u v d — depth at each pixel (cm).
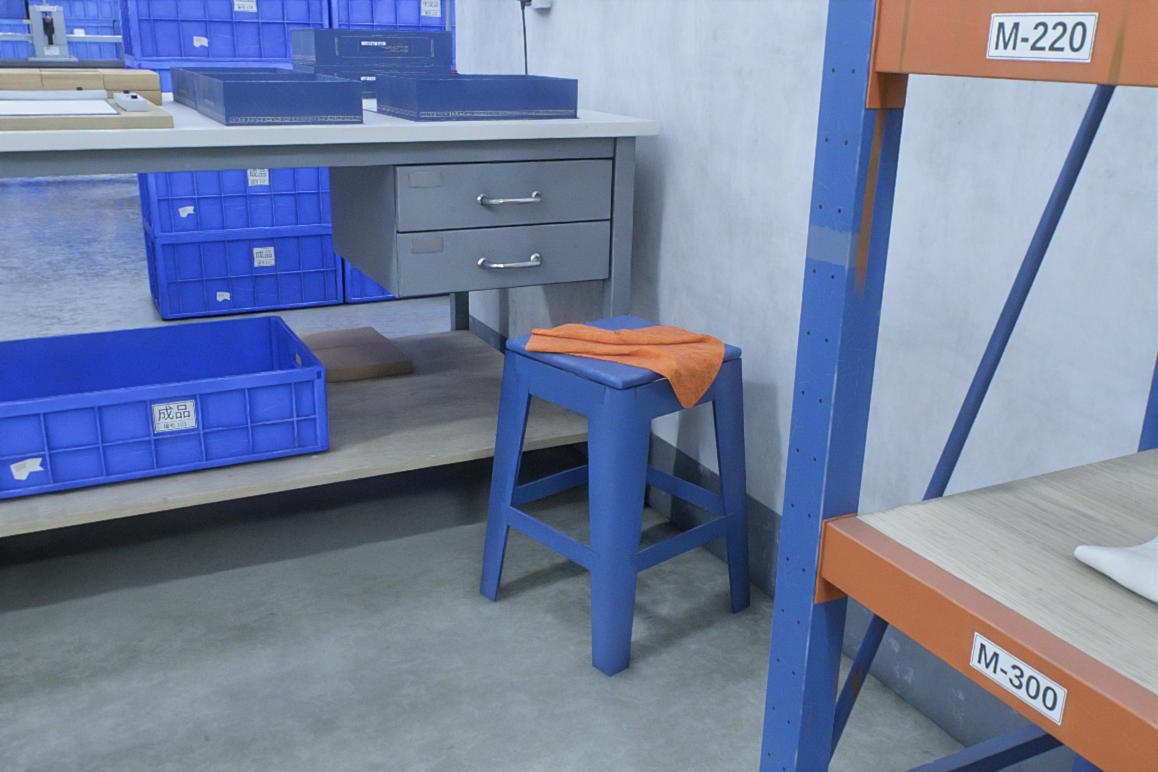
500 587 185.0
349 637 168.7
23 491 171.8
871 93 74.8
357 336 257.8
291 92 160.7
